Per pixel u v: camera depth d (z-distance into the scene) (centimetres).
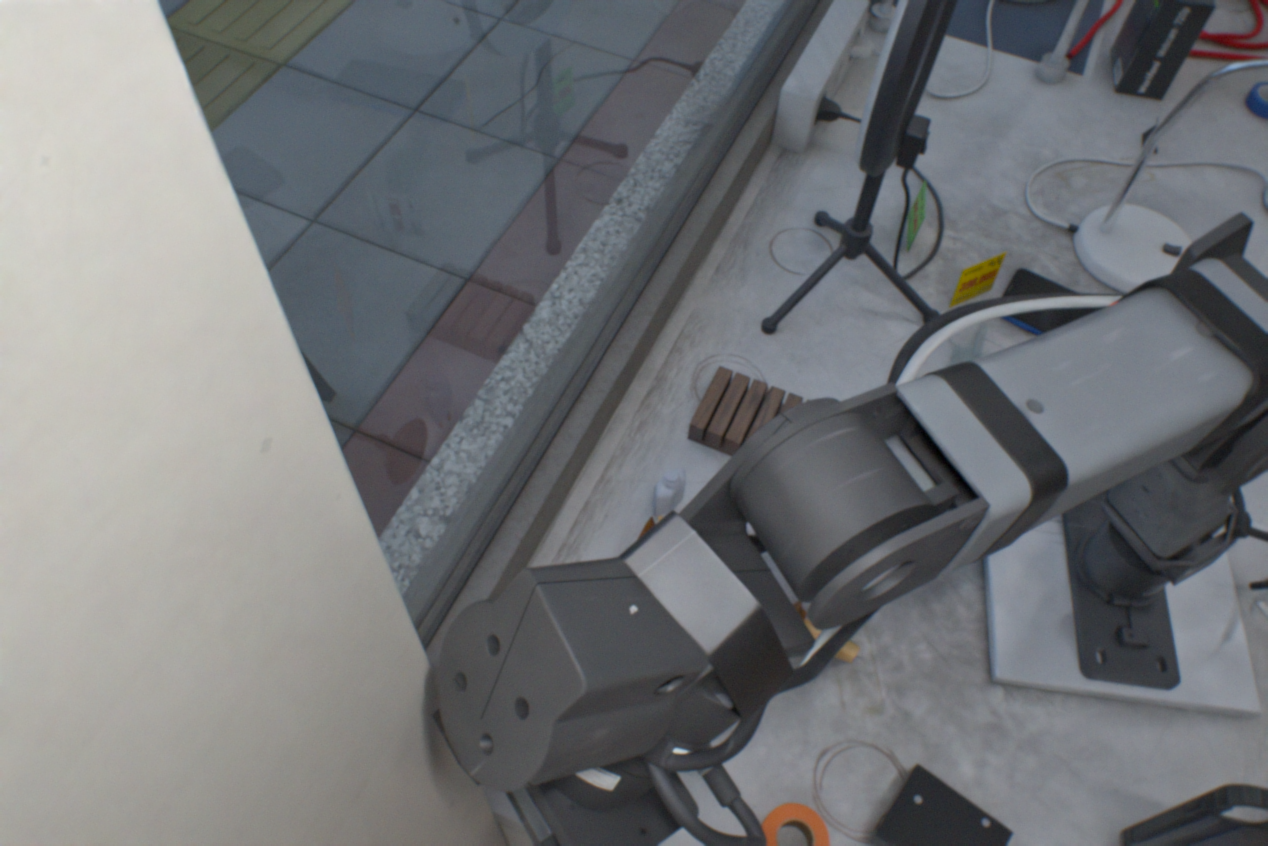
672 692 31.9
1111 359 36.3
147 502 20.3
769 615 35.0
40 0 13.8
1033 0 127.1
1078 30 124.9
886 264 92.5
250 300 21.0
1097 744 72.8
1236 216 39.9
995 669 74.4
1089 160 110.2
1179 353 36.7
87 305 16.8
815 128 109.9
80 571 19.1
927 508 31.8
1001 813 69.7
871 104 67.0
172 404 19.9
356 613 32.6
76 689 20.3
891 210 104.5
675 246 93.1
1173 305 38.0
